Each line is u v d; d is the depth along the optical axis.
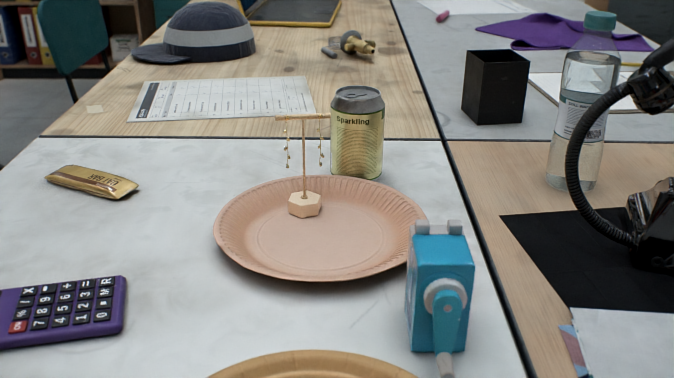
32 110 3.128
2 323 0.528
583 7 1.863
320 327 0.549
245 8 1.590
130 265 0.630
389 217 0.715
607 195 0.778
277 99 1.078
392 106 1.059
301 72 1.228
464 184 0.801
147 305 0.573
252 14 1.645
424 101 1.083
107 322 0.532
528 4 1.888
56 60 1.639
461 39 1.482
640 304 0.581
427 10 1.782
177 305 0.574
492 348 0.527
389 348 0.526
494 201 0.761
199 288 0.597
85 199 0.753
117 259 0.639
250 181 0.801
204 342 0.530
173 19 1.293
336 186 0.764
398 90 1.135
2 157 2.620
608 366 0.502
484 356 0.518
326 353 0.491
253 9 1.659
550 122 1.001
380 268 0.596
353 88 0.785
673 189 0.618
